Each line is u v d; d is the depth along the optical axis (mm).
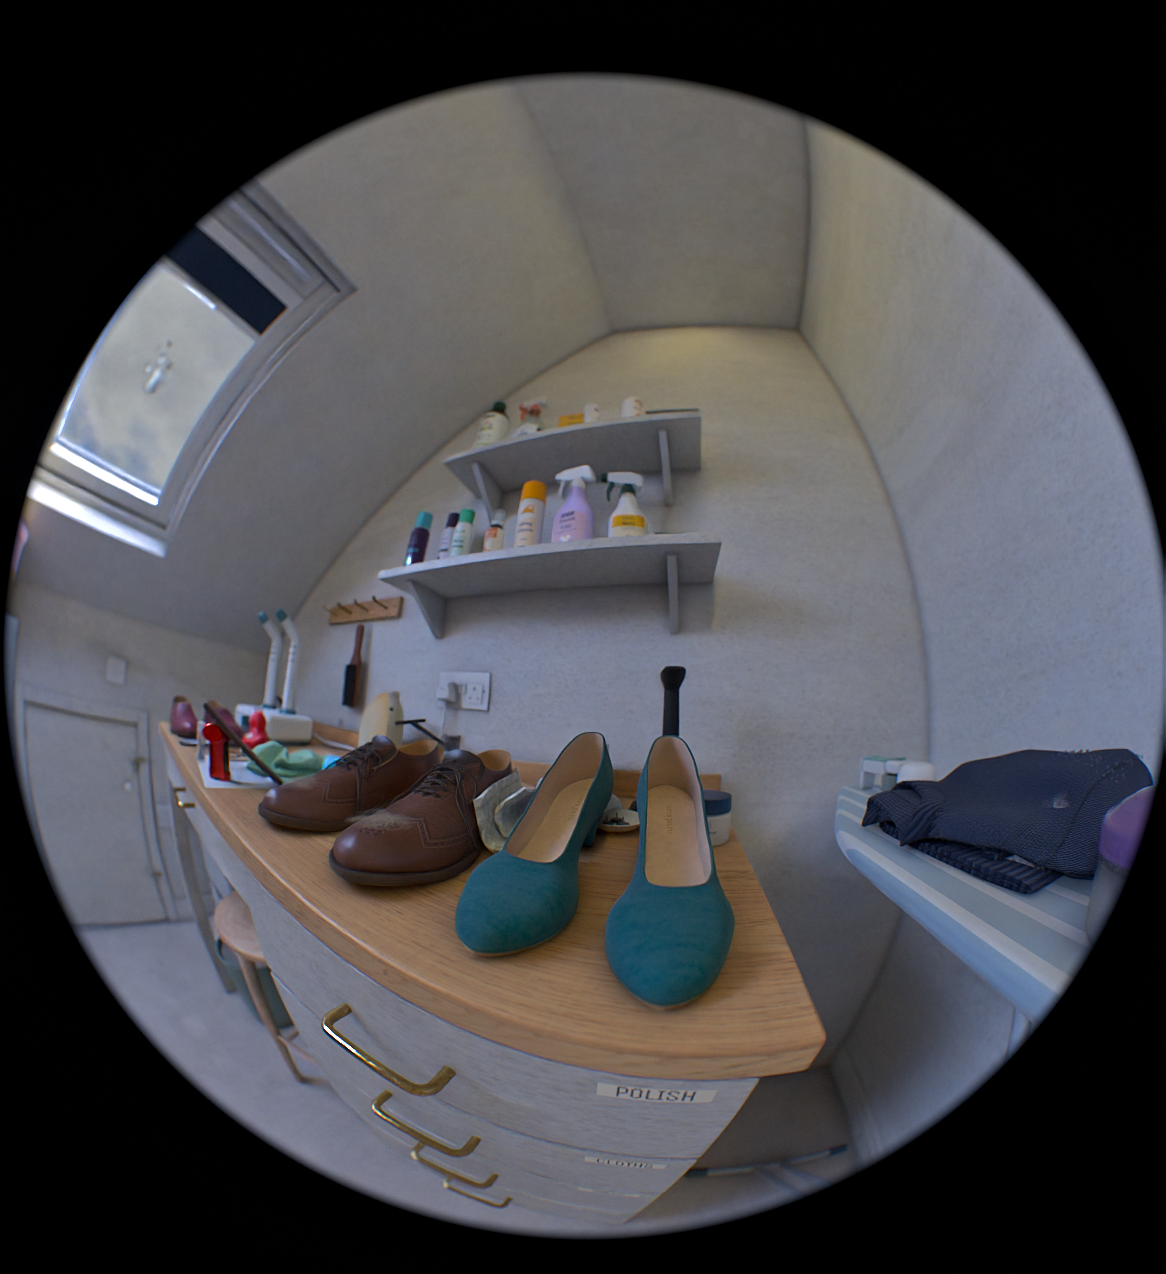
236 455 484
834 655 556
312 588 1016
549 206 365
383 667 833
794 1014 80
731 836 361
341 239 213
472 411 913
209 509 512
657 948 128
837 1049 295
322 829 249
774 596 609
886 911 404
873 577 553
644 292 705
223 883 484
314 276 283
